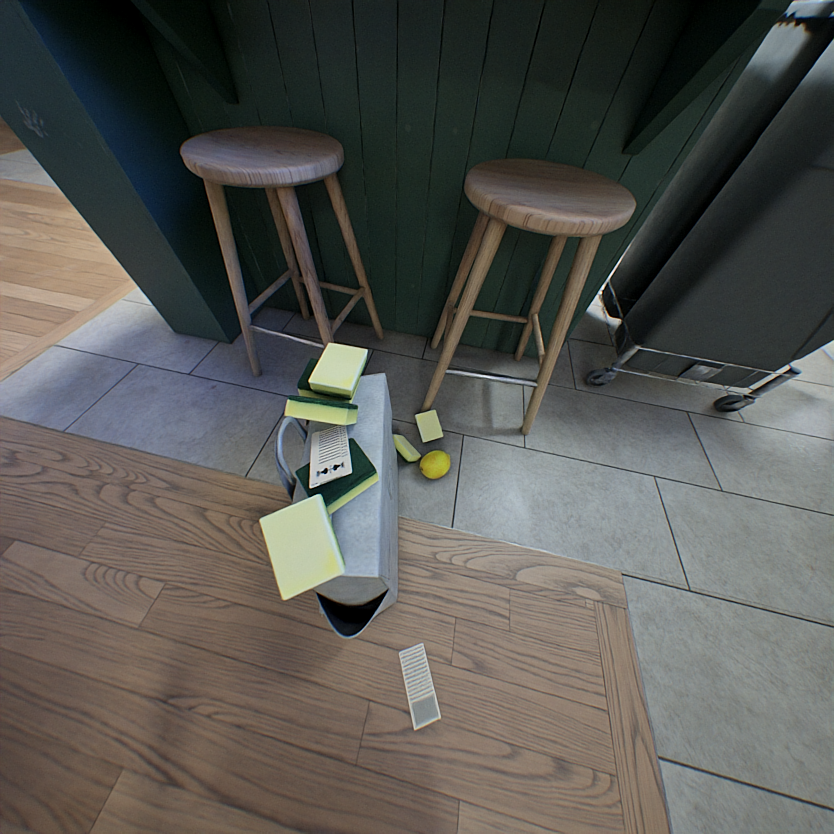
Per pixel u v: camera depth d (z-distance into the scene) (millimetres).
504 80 596
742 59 515
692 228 798
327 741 521
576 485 843
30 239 1483
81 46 561
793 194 572
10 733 506
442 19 553
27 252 1410
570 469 873
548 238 808
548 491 827
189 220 846
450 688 571
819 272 655
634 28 515
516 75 587
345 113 692
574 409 1013
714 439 970
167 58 683
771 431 1004
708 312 783
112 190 712
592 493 831
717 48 413
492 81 601
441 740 529
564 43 544
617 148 638
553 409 1008
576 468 876
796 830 491
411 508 777
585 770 517
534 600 667
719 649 632
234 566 674
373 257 968
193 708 536
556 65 566
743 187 657
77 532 698
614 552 739
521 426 957
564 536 756
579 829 478
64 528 701
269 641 598
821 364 1238
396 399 995
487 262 577
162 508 741
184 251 850
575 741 538
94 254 1433
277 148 599
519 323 1046
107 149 637
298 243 628
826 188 552
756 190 625
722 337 827
